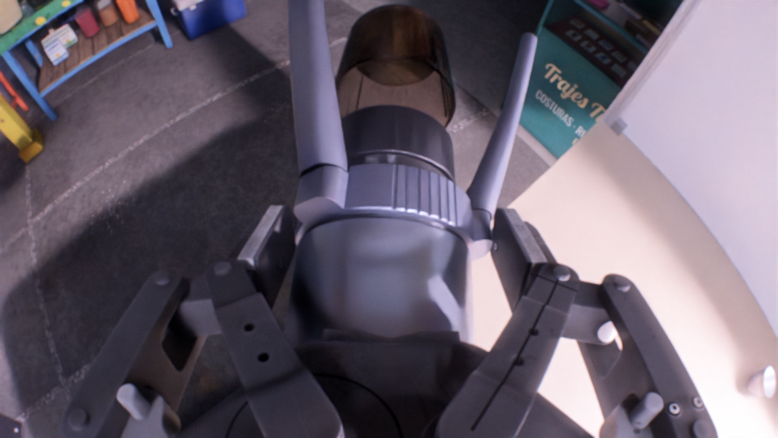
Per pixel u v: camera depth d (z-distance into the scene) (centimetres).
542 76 156.0
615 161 61.2
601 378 7.4
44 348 105.8
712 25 35.5
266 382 5.4
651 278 49.3
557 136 169.9
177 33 214.6
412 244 10.3
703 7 35.1
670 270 50.3
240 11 218.2
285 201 153.6
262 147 166.8
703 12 35.6
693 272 50.5
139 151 161.1
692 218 56.7
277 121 175.4
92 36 176.1
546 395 40.0
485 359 5.8
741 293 48.8
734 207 47.8
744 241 47.9
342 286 9.7
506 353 5.9
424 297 9.6
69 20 215.6
